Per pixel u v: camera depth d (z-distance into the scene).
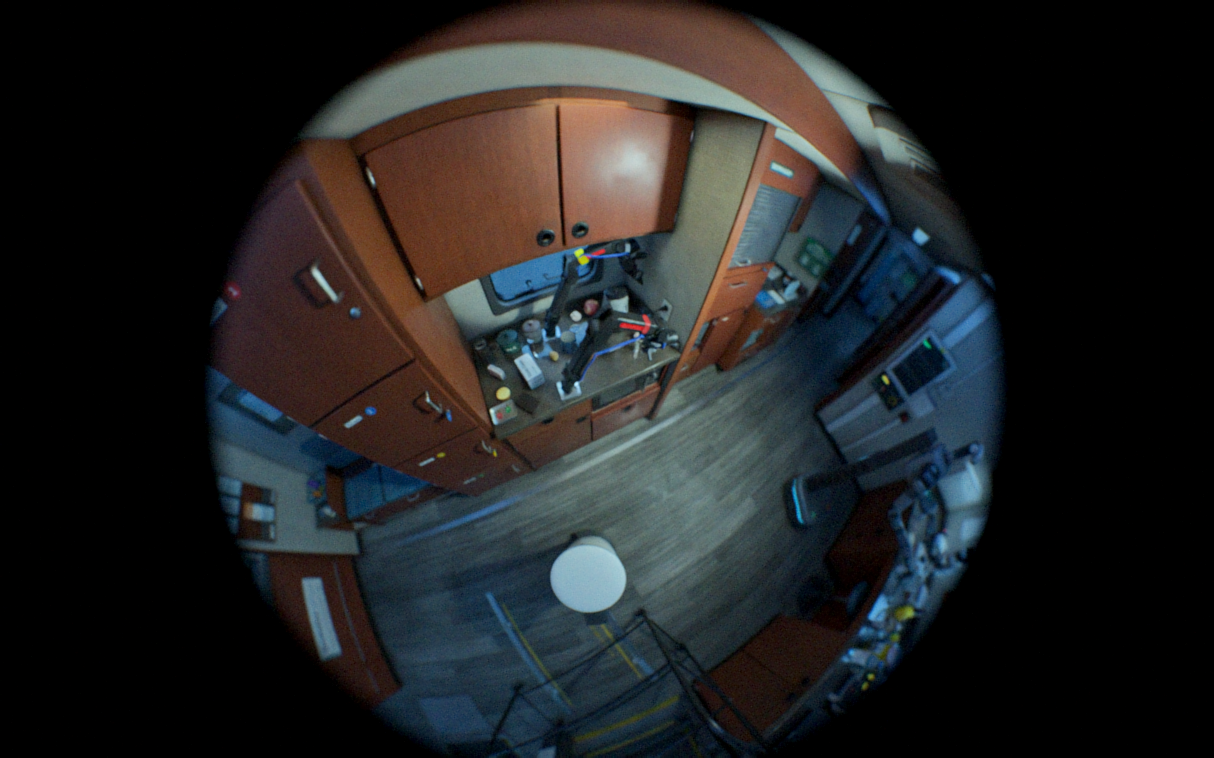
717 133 0.439
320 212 0.145
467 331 1.148
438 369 0.598
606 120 0.398
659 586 1.377
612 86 0.299
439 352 0.651
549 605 1.273
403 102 0.130
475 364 1.185
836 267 1.992
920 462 0.537
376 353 0.412
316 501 0.869
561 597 0.833
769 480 1.782
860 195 0.648
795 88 0.151
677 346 1.240
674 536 1.576
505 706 0.710
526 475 1.773
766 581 1.323
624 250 0.976
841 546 1.209
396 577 1.163
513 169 0.435
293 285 0.172
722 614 1.217
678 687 0.879
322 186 0.119
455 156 0.328
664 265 1.062
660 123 0.440
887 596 0.469
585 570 0.904
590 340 0.834
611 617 1.246
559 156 0.464
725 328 1.696
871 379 1.298
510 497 1.676
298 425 0.676
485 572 1.352
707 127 0.447
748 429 2.032
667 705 0.780
